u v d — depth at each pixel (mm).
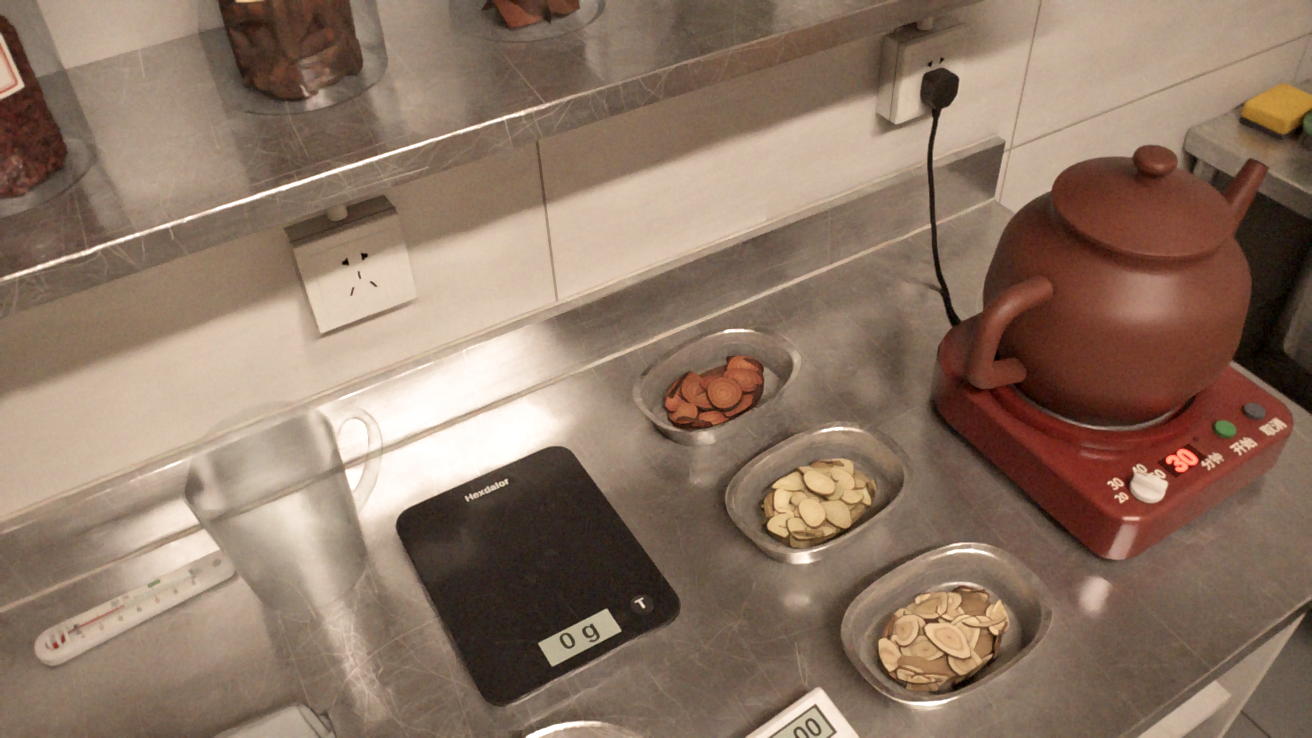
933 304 1120
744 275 1109
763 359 1053
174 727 782
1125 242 784
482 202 905
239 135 595
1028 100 1215
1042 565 867
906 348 1070
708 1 706
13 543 835
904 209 1184
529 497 917
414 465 973
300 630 844
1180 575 854
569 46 662
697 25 679
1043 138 1273
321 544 908
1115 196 806
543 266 982
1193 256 778
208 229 544
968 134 1194
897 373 1044
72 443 831
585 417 1012
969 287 1140
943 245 1197
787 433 988
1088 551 876
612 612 827
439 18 701
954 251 1188
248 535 917
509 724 778
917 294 1134
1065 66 1214
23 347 764
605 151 942
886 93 1064
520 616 827
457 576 857
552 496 917
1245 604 831
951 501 921
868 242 1185
